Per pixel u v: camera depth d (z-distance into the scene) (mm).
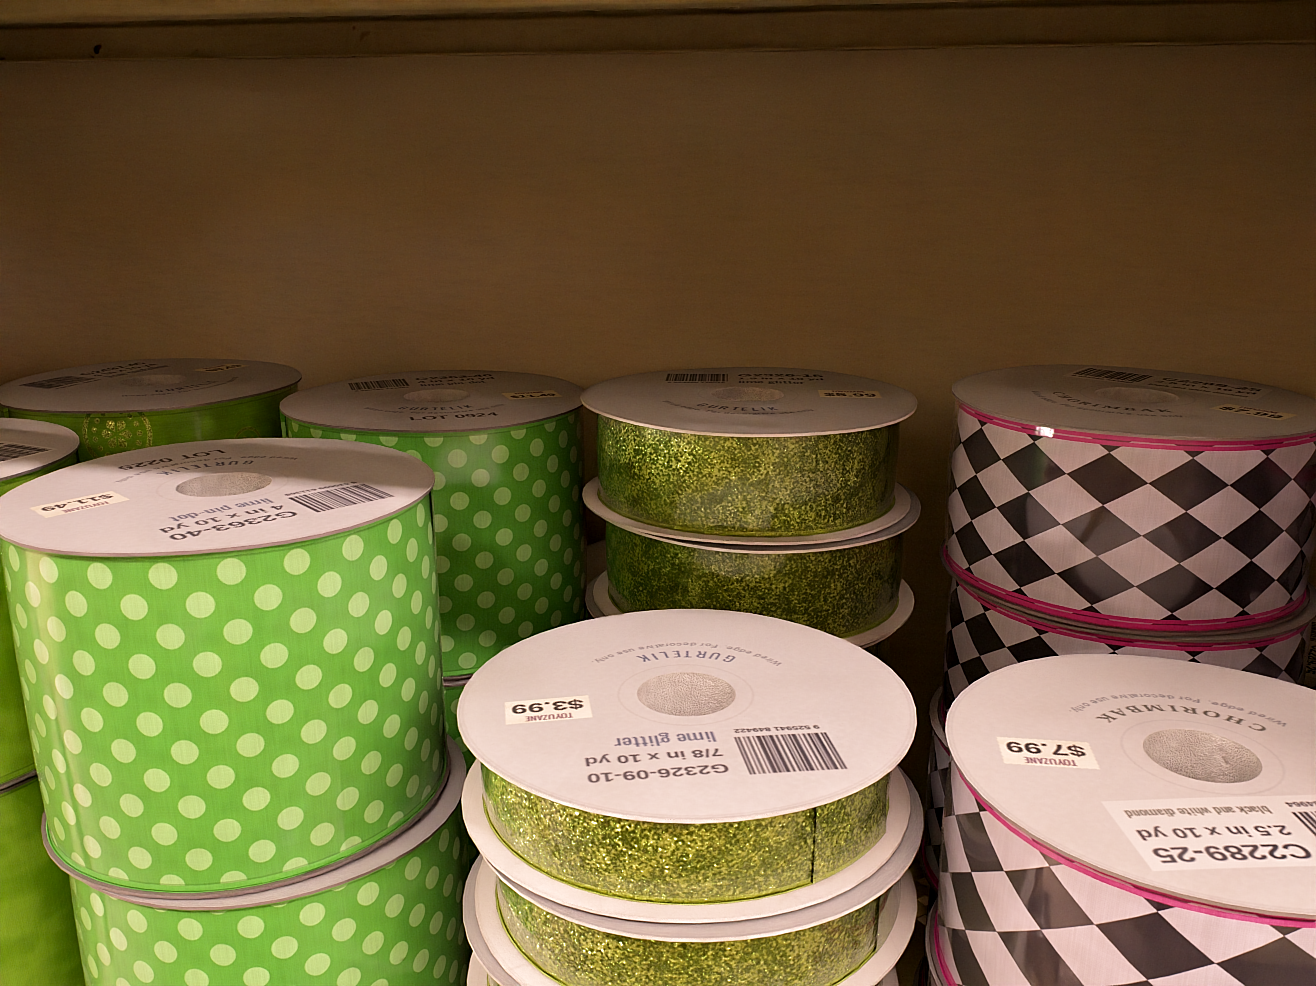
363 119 657
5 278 738
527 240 656
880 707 318
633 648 355
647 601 420
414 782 360
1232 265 580
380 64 646
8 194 720
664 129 622
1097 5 553
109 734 312
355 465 380
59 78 691
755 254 630
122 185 701
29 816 392
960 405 411
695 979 278
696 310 646
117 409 462
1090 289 597
